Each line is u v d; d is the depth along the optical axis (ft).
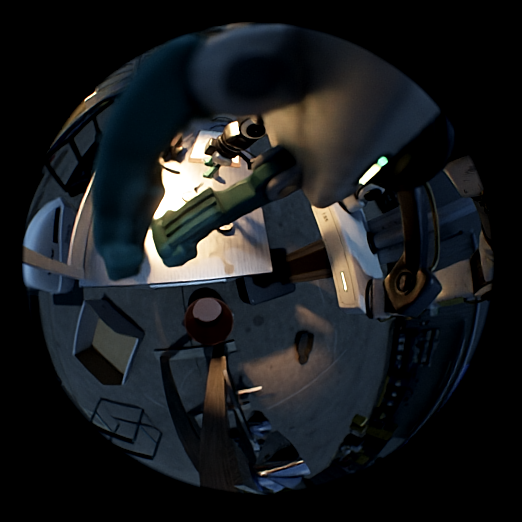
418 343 6.192
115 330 1.621
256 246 1.478
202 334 2.627
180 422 0.658
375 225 1.336
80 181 1.543
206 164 1.043
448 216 0.357
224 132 0.665
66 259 1.223
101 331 1.827
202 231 0.186
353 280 1.022
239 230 1.443
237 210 0.192
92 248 0.725
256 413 1.906
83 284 0.604
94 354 1.325
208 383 1.499
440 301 0.322
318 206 0.182
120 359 1.876
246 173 1.686
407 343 7.600
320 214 1.247
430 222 0.573
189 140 1.459
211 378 1.646
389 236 1.051
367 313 0.988
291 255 3.116
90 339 1.420
